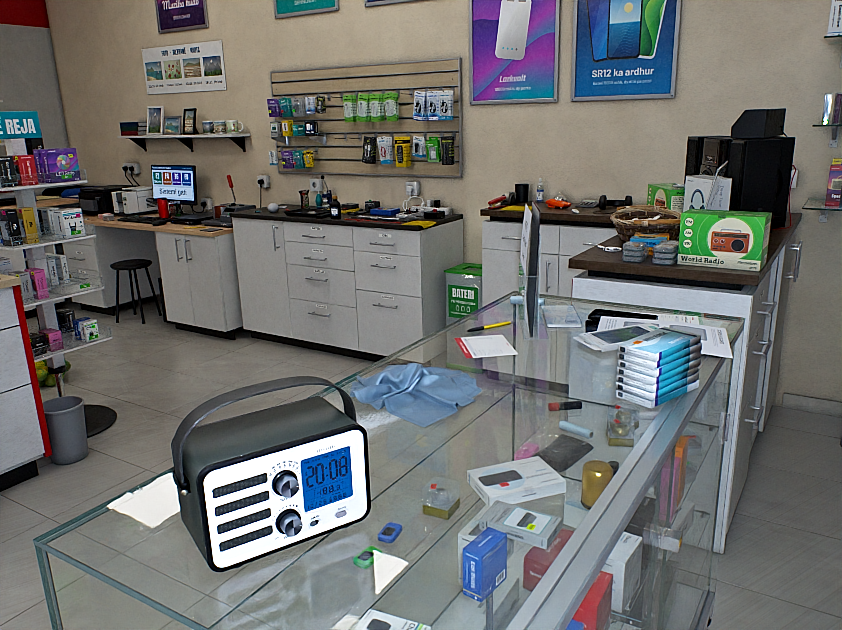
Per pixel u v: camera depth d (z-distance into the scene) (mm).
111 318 5553
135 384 4138
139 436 3449
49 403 3226
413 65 4194
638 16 3472
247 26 4825
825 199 3225
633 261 2338
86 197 5611
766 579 2283
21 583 2365
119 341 4961
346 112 4420
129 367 4427
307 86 4656
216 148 5285
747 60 3275
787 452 3114
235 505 825
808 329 3427
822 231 3289
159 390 4034
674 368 1285
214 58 5055
